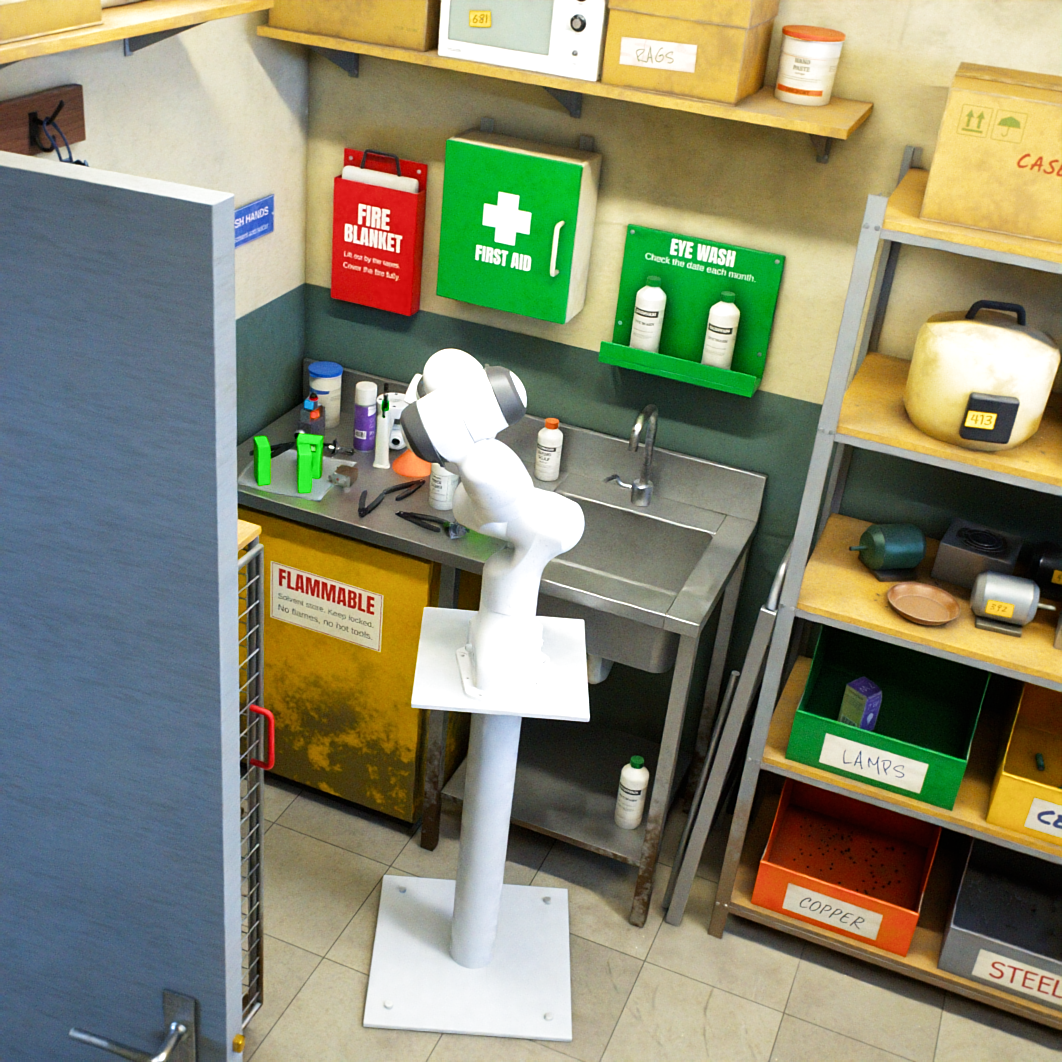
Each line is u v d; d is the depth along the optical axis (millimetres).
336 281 3361
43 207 1204
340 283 3359
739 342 3066
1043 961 2956
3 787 1565
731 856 3138
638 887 3213
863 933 3110
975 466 2536
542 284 3058
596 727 3638
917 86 2716
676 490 3282
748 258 2977
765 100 2684
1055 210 2354
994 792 2859
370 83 3166
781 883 3141
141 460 1295
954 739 3103
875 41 2711
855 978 3186
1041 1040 3074
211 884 1531
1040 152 2322
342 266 3337
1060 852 2809
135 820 1522
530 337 3284
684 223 3018
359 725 3351
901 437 2582
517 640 2629
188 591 1350
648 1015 3037
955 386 2511
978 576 2774
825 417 2605
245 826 3448
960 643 2717
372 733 3346
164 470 1292
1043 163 2328
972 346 2485
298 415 3524
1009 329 2518
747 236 2976
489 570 2607
